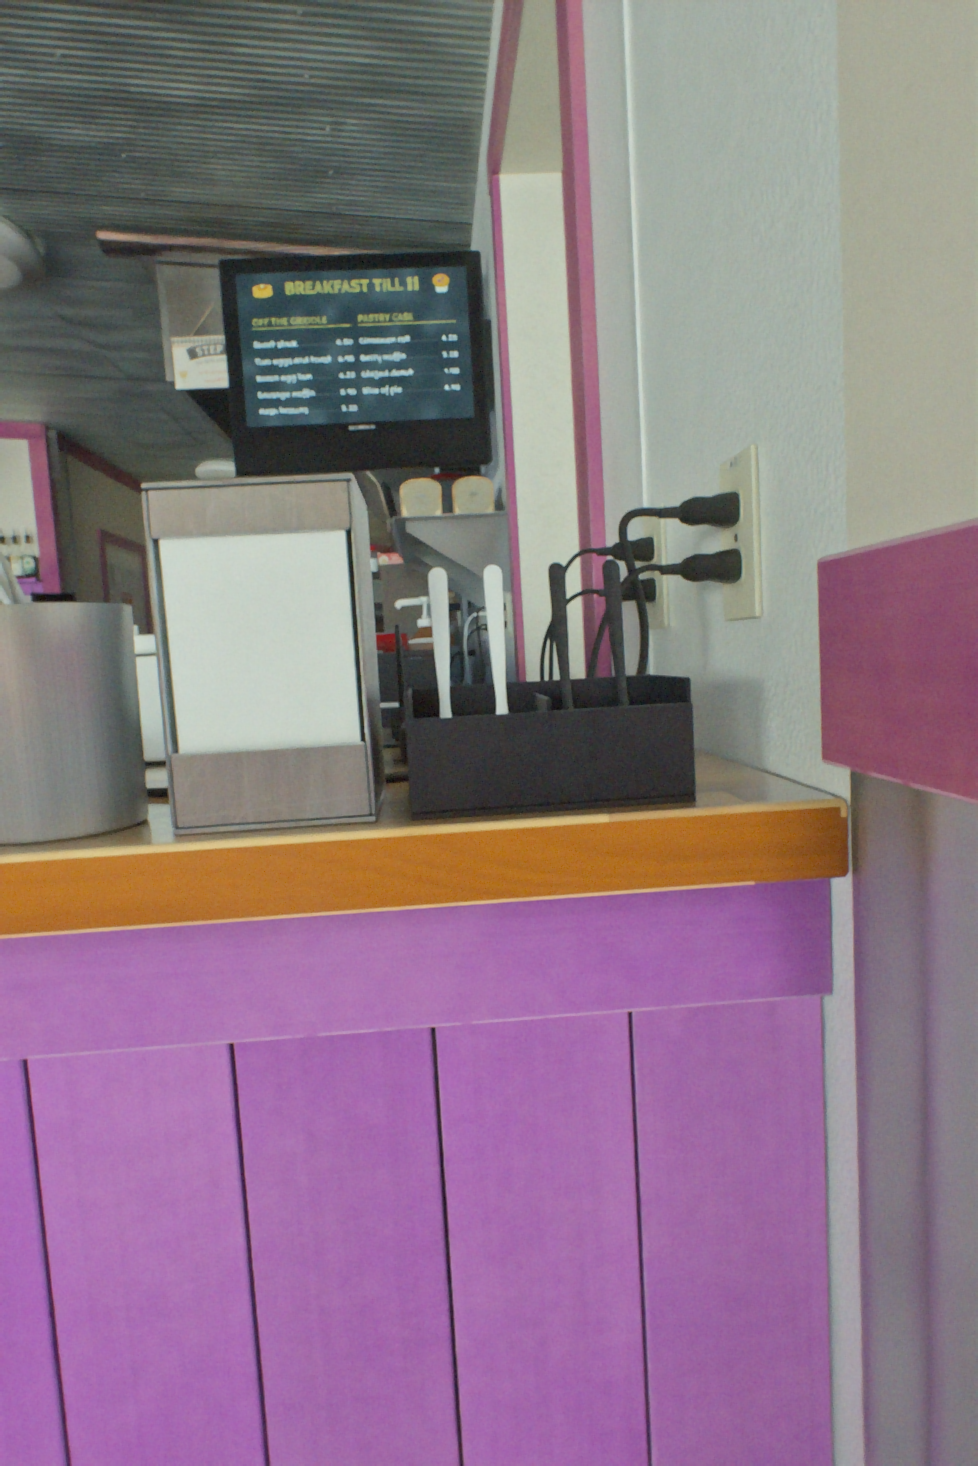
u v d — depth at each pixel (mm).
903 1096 451
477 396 2508
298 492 486
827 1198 564
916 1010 438
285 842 480
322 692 501
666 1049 539
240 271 2443
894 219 416
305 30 2079
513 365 2117
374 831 484
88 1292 532
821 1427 567
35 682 491
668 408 809
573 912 516
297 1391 545
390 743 914
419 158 2597
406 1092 532
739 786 556
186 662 495
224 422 4099
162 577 501
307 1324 541
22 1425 537
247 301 2449
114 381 4972
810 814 494
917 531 413
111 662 519
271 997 510
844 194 462
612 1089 539
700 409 718
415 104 2342
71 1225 527
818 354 503
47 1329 532
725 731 706
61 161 2699
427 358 2489
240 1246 534
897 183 412
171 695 504
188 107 2401
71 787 503
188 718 499
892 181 416
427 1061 531
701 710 766
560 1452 558
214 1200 531
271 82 2284
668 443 816
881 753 423
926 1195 438
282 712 501
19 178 2812
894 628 404
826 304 490
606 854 490
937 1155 407
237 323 2454
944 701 368
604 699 591
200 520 484
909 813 432
